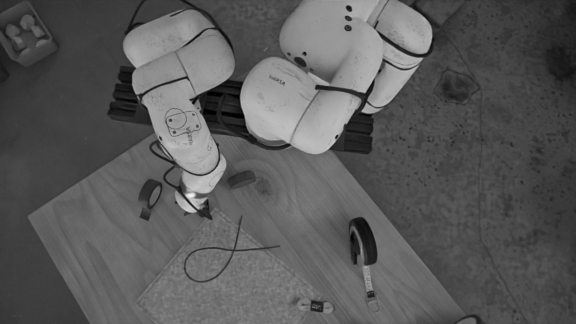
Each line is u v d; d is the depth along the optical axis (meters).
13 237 1.741
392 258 0.950
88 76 1.979
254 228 0.955
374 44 0.415
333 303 0.914
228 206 0.968
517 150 1.969
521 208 1.884
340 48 0.410
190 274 0.915
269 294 0.910
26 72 1.970
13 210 1.774
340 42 0.409
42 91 1.945
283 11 2.139
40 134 1.882
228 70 0.612
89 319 0.881
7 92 1.936
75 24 2.061
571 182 1.933
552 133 2.005
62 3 2.094
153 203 0.943
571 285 1.789
